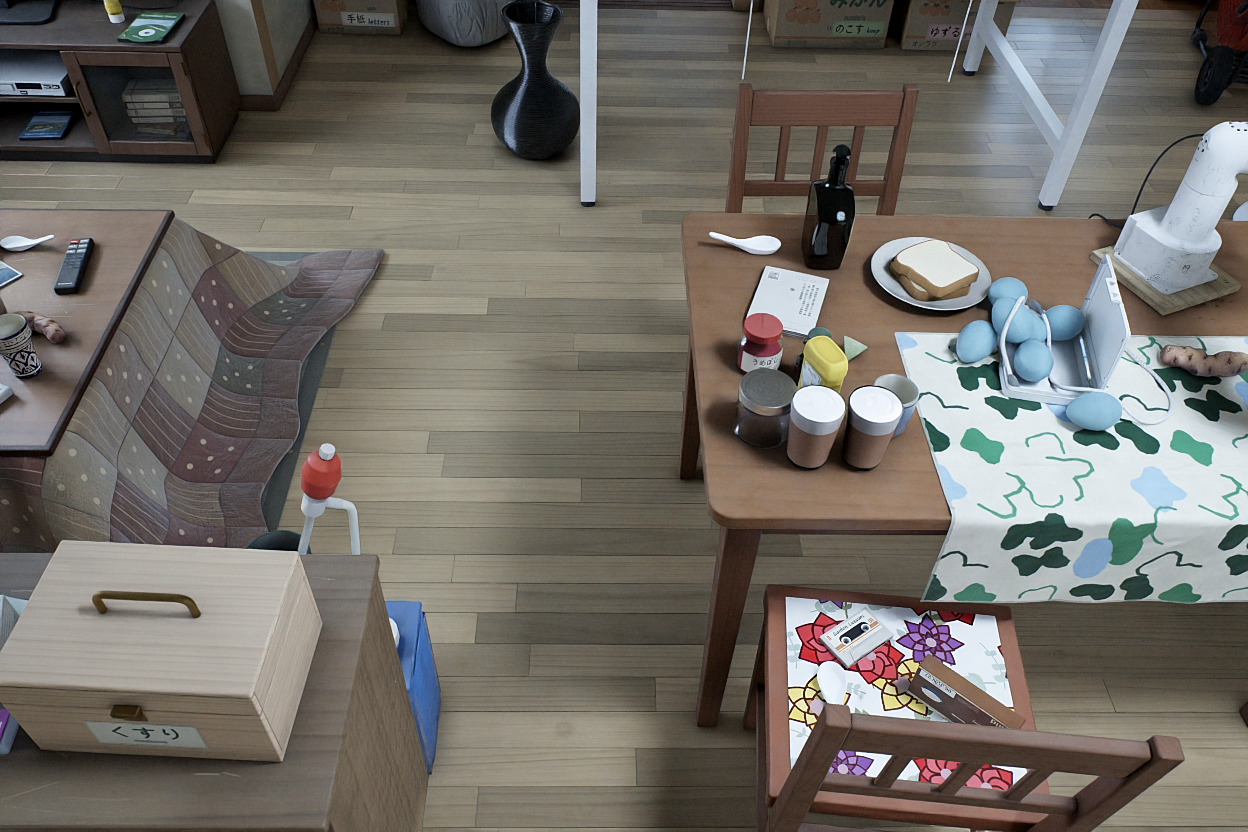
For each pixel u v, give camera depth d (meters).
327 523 2.233
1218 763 1.885
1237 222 1.928
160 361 2.264
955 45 3.971
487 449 2.404
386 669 1.381
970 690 1.412
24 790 1.066
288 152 3.325
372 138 3.402
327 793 1.072
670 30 4.054
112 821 1.045
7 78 3.045
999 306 1.576
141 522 2.040
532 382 2.572
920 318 1.697
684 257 1.810
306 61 3.783
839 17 3.885
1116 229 1.900
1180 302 1.719
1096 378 1.556
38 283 2.203
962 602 1.613
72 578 1.081
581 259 2.949
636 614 2.085
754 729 1.901
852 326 1.677
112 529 1.957
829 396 1.389
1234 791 1.847
